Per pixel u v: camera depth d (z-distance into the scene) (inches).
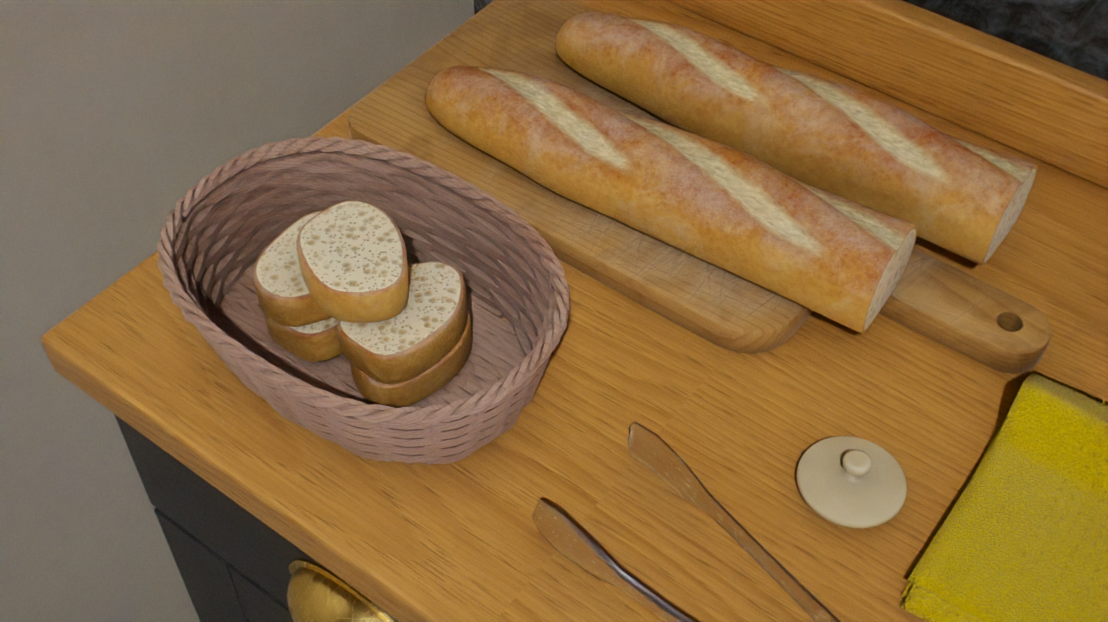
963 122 31.66
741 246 26.48
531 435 25.53
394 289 24.34
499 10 33.78
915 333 27.36
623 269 27.58
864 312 25.56
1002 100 30.59
